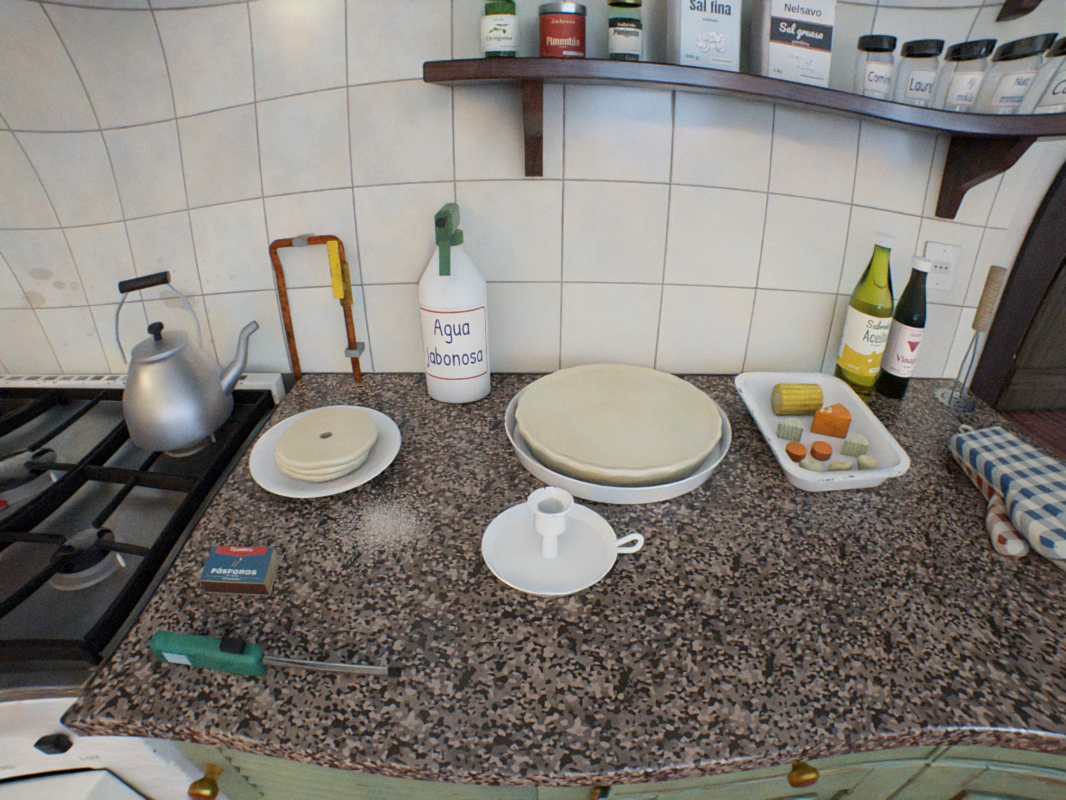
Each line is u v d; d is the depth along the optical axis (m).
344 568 0.505
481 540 0.548
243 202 0.729
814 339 0.835
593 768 0.329
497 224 0.756
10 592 0.454
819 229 0.745
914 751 0.435
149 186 0.704
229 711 0.345
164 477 0.596
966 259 0.750
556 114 0.680
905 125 0.551
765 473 0.639
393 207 0.743
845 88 0.635
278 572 0.492
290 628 0.432
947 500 0.565
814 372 0.865
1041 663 0.367
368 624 0.446
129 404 0.617
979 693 0.346
